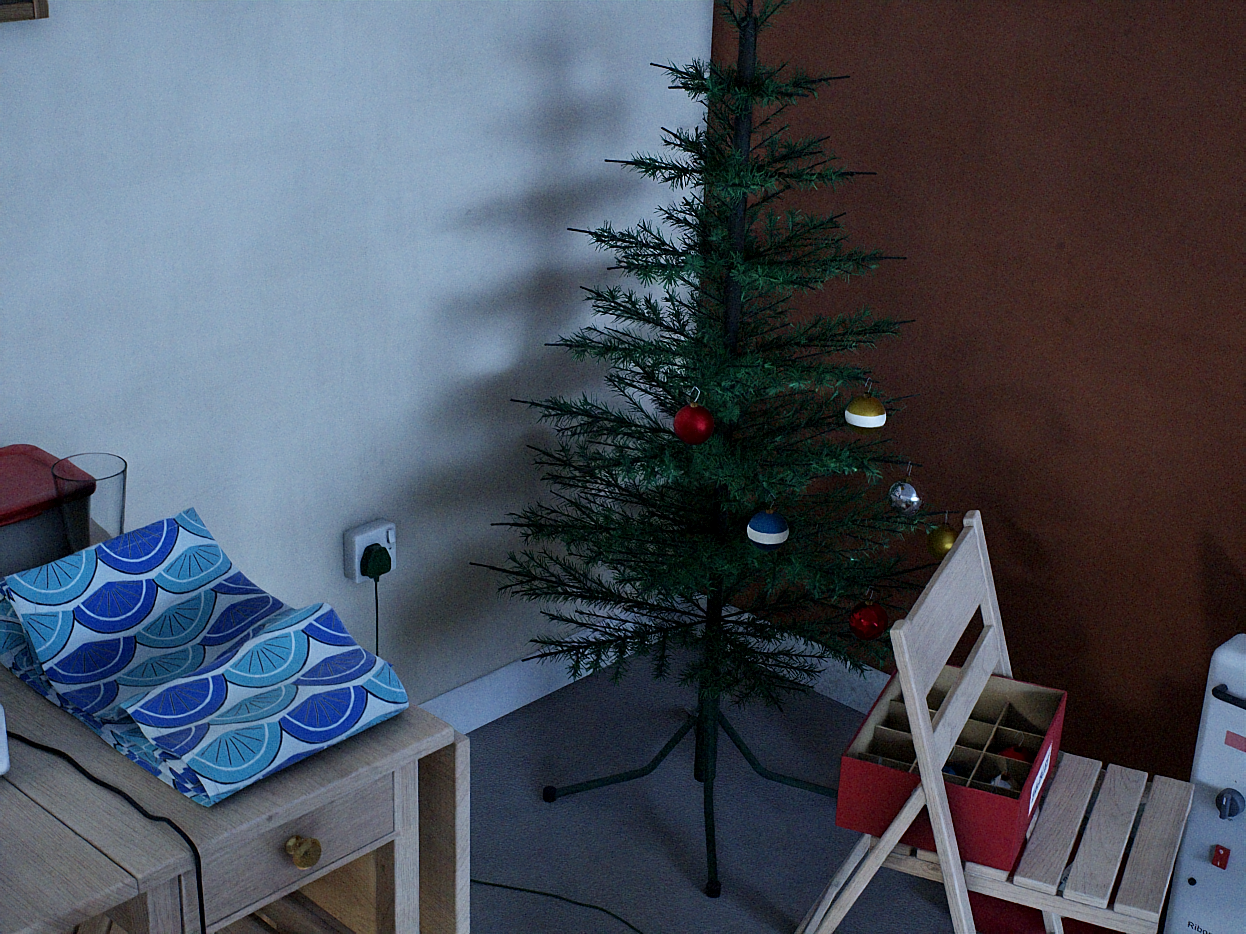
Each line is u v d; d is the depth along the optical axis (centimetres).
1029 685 255.4
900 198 319.8
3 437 255.8
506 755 337.1
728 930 291.6
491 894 298.2
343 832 198.0
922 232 318.4
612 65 322.6
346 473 304.5
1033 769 234.9
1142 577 306.0
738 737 319.8
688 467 284.6
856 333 294.6
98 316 261.2
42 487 233.3
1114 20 283.8
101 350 263.2
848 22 317.8
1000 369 314.7
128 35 251.9
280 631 202.4
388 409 307.3
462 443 322.5
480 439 325.6
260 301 281.3
